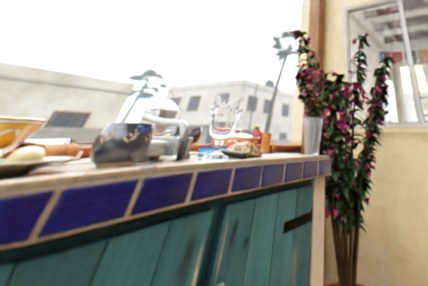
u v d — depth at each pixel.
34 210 0.351
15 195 0.342
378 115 1.347
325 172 0.983
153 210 0.464
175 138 0.615
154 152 0.596
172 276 0.488
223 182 0.591
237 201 0.649
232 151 0.709
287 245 0.753
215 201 0.609
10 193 0.340
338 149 1.226
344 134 1.249
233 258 0.598
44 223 0.358
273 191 0.779
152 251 0.469
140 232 0.459
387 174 1.541
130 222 0.467
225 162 0.616
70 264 0.384
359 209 1.150
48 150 0.554
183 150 0.624
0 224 0.327
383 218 1.448
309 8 2.571
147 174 0.471
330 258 1.469
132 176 0.449
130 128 0.515
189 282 0.511
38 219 0.353
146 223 0.486
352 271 1.101
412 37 1.935
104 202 0.410
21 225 0.340
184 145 0.631
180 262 0.503
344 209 1.129
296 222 0.804
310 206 0.887
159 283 0.470
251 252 0.643
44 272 0.362
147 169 0.473
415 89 1.739
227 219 0.604
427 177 1.451
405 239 1.367
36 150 0.429
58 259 0.375
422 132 1.572
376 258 1.383
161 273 0.475
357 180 1.219
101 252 0.413
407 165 1.520
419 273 1.290
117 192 0.425
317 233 0.897
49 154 0.555
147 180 0.463
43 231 0.355
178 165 0.523
